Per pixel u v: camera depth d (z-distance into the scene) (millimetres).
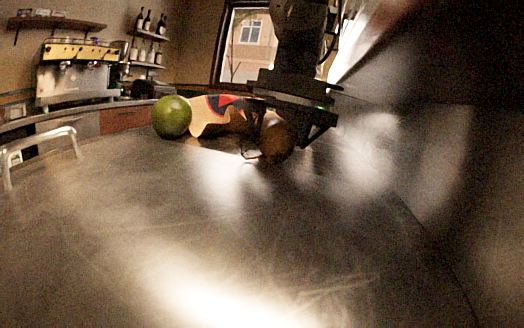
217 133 343
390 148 271
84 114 811
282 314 61
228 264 82
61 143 689
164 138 286
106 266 60
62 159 135
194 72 2157
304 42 162
